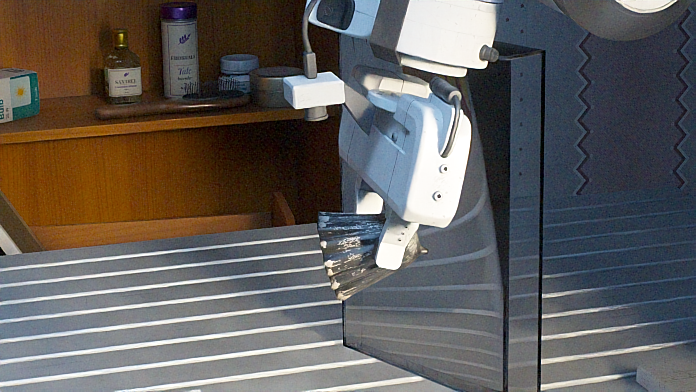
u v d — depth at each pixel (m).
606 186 2.750
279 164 2.792
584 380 1.510
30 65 2.630
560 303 1.705
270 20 2.728
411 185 1.134
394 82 1.250
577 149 2.718
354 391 1.491
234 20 2.710
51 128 2.450
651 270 1.801
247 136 2.764
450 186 1.139
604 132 2.725
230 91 2.546
